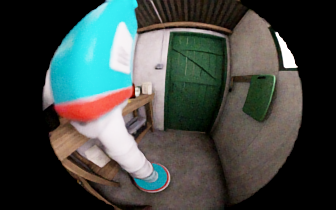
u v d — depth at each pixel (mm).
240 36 299
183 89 1021
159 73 940
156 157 703
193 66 898
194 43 755
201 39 703
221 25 363
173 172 499
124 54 90
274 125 131
